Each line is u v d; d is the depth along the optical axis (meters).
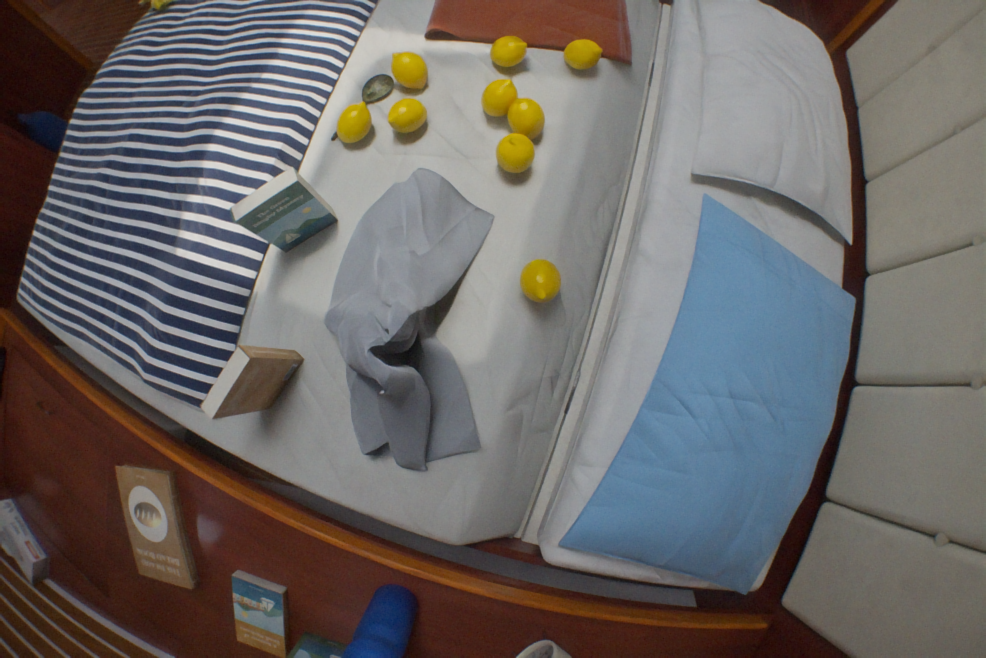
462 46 0.667
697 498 0.482
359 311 0.519
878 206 0.567
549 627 0.551
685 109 0.665
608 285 0.757
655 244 0.634
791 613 0.508
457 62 0.662
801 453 0.486
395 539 1.040
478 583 0.544
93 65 1.429
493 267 0.618
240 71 0.626
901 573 0.302
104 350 0.568
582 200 0.659
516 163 0.577
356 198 0.631
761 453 0.480
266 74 0.626
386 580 0.561
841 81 0.737
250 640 0.516
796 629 0.472
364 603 0.555
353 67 0.662
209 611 0.543
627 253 0.719
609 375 0.621
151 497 0.540
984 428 0.252
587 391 0.701
